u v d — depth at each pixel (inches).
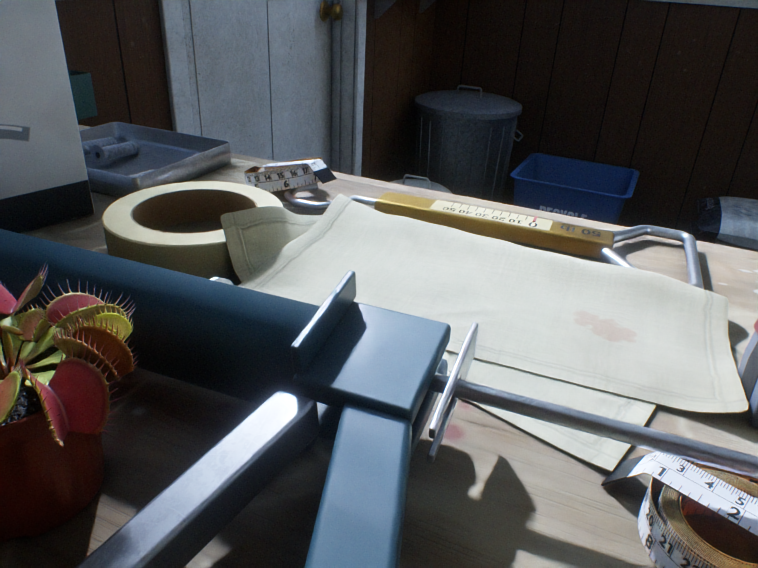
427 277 14.17
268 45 68.37
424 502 8.37
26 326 7.94
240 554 7.51
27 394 7.27
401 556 7.59
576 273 14.08
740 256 16.34
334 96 84.54
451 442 9.45
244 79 65.66
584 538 7.95
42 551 7.40
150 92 49.60
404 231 15.78
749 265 15.85
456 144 96.03
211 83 60.87
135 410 9.76
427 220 16.95
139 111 49.00
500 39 103.43
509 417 9.96
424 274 14.31
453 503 8.38
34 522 7.44
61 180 15.79
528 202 96.35
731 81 92.20
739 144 95.37
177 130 52.79
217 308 8.87
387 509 6.62
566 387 10.72
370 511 6.60
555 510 8.35
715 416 10.29
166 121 52.07
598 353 11.65
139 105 48.84
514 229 16.10
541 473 8.95
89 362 6.86
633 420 10.01
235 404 10.02
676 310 12.91
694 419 10.20
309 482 8.60
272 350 8.50
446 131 95.68
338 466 7.10
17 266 9.98
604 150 104.20
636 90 98.17
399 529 6.51
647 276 13.56
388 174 103.33
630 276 13.68
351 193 19.32
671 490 7.91
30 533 7.50
